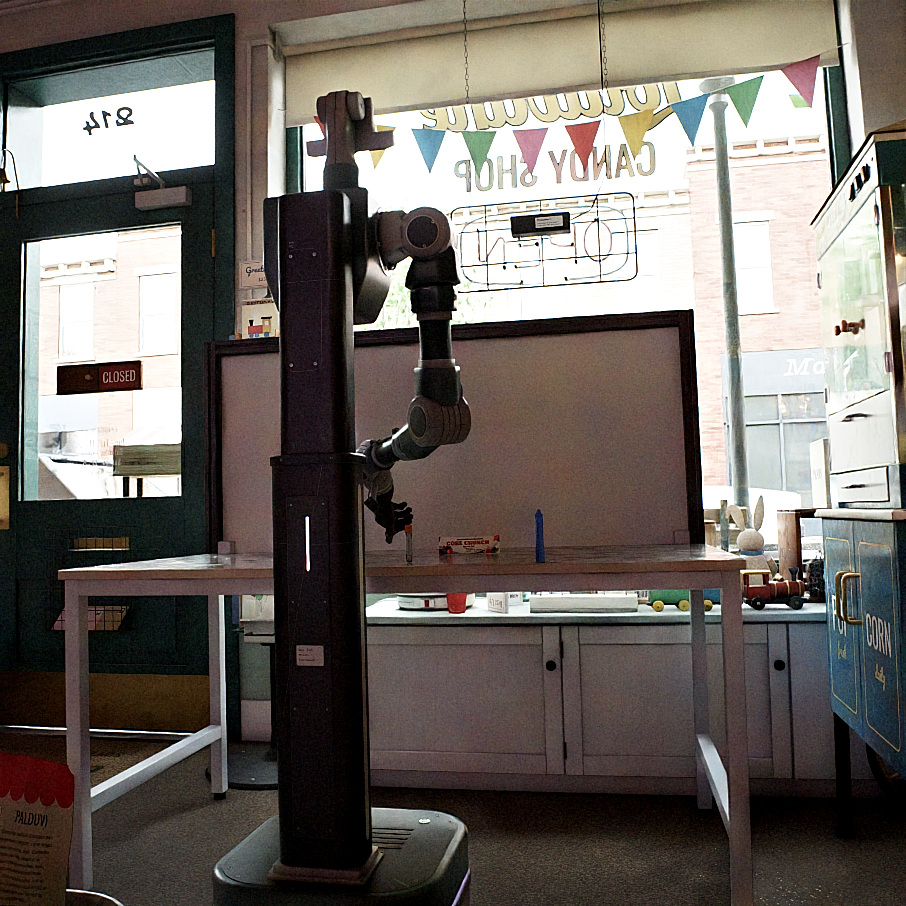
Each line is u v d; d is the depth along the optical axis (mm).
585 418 2372
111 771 2719
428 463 2444
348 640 1353
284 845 1348
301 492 1376
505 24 3177
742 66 3019
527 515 2384
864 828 2068
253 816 2306
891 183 1596
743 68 3013
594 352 2379
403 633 2503
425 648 2495
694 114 2998
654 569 1601
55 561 3277
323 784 1336
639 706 2368
